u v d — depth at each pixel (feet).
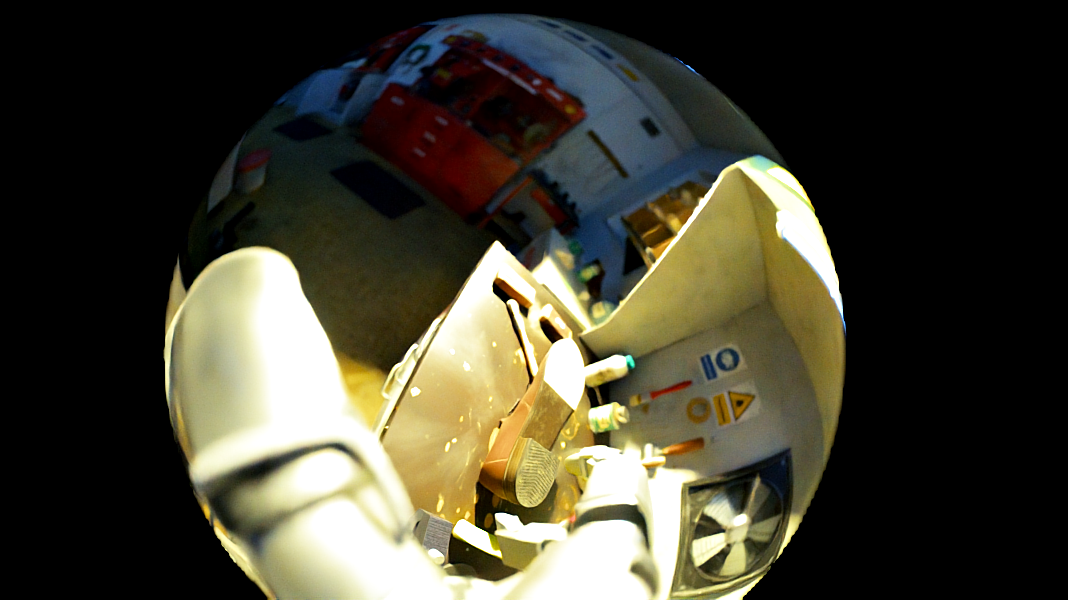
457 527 0.753
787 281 0.683
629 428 1.936
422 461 0.833
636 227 2.627
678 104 2.367
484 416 1.140
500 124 5.075
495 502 0.971
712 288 1.407
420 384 0.964
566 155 5.786
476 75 3.256
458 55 2.274
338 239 3.563
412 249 4.926
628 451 1.798
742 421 1.060
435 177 5.632
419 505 0.740
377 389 3.374
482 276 1.556
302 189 2.985
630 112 3.712
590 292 2.627
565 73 3.115
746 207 0.757
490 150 4.766
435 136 4.496
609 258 4.425
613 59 1.917
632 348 2.242
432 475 0.835
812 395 0.486
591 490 0.335
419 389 0.952
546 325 1.858
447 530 0.574
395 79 3.336
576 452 1.573
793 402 0.674
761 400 0.974
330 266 3.327
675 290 1.577
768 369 1.001
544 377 1.045
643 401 1.890
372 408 3.201
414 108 3.661
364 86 2.841
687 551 0.822
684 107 2.262
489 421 1.150
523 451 0.837
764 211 0.593
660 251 2.022
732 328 1.470
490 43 2.040
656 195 4.429
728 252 1.111
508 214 7.603
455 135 4.458
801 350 0.682
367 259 3.969
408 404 0.890
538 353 1.678
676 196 2.129
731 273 1.220
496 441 1.018
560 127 4.806
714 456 1.131
